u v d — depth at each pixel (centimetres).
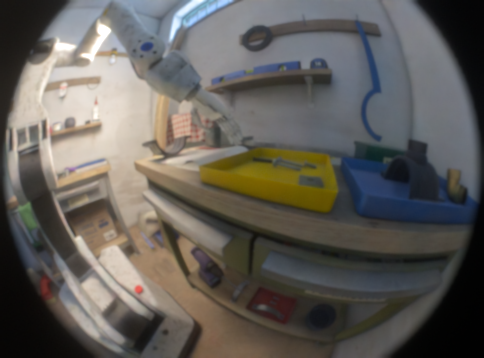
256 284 57.2
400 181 16.7
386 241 8.1
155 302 29.0
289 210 14.4
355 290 8.7
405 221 7.6
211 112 30.5
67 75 32.5
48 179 12.7
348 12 22.9
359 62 32.2
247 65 59.0
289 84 51.5
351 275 10.9
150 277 65.4
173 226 36.2
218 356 22.1
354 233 10.4
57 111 35.7
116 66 73.7
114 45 60.8
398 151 21.8
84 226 49.6
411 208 7.0
